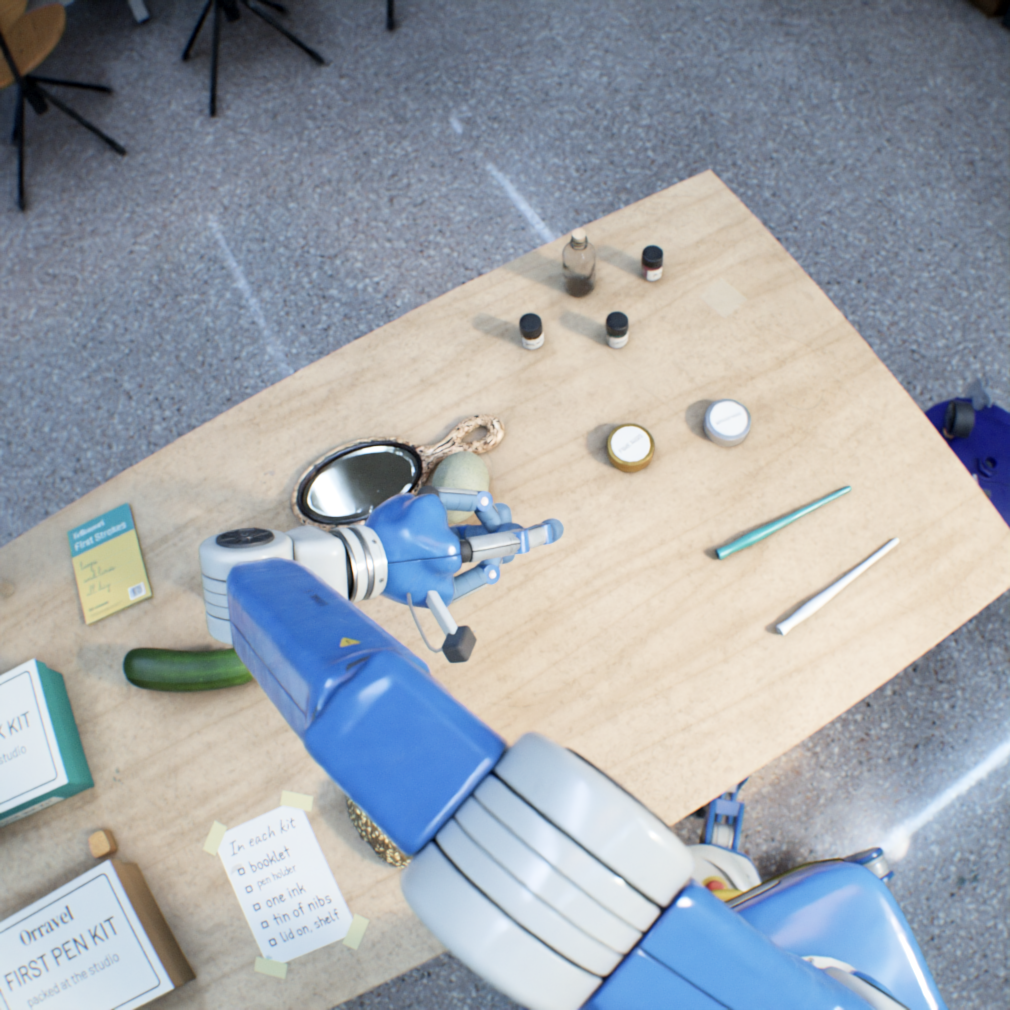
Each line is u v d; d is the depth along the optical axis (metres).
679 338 0.983
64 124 2.476
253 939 0.769
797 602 0.860
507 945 0.293
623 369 0.973
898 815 1.548
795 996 0.359
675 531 0.897
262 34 2.541
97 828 0.817
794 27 2.390
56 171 2.386
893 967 0.569
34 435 2.013
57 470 1.968
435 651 0.631
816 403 0.941
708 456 0.926
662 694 0.836
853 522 0.887
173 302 2.128
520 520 0.914
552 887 0.300
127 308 2.136
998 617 1.676
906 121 2.213
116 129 2.429
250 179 2.272
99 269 2.200
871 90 2.267
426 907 0.308
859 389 0.944
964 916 1.456
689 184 1.071
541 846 0.307
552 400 0.964
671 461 0.927
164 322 2.106
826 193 2.118
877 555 0.864
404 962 0.755
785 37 2.371
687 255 1.027
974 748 1.581
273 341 2.052
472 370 0.985
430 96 2.342
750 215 1.046
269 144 2.321
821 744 1.616
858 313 1.973
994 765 1.563
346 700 0.387
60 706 0.842
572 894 0.300
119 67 2.564
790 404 0.943
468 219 2.149
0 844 0.812
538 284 1.024
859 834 1.542
